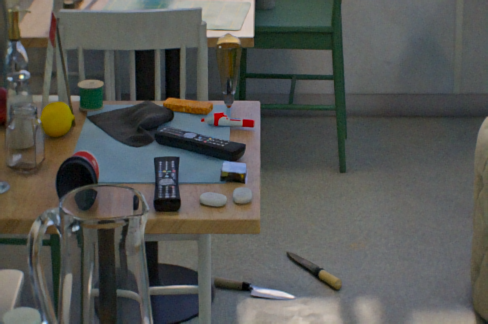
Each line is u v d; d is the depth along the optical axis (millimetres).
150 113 3249
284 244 4858
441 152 5681
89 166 2776
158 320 4312
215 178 2944
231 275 4631
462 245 4847
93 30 3548
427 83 6062
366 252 4796
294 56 6039
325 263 4715
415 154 5661
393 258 4751
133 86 3603
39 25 4054
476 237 4324
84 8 4227
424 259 4743
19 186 2916
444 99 6073
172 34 3561
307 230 4967
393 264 4707
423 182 5383
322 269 4664
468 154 5660
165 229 2762
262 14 5498
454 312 4384
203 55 3584
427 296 4487
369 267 4686
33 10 4207
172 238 3743
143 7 4224
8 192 2886
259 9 5567
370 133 5890
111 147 3116
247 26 4038
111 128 3223
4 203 2832
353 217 5073
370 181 5393
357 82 6063
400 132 5900
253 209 2801
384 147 5735
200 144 3063
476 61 6039
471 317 4352
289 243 4865
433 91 6070
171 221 2759
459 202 5200
